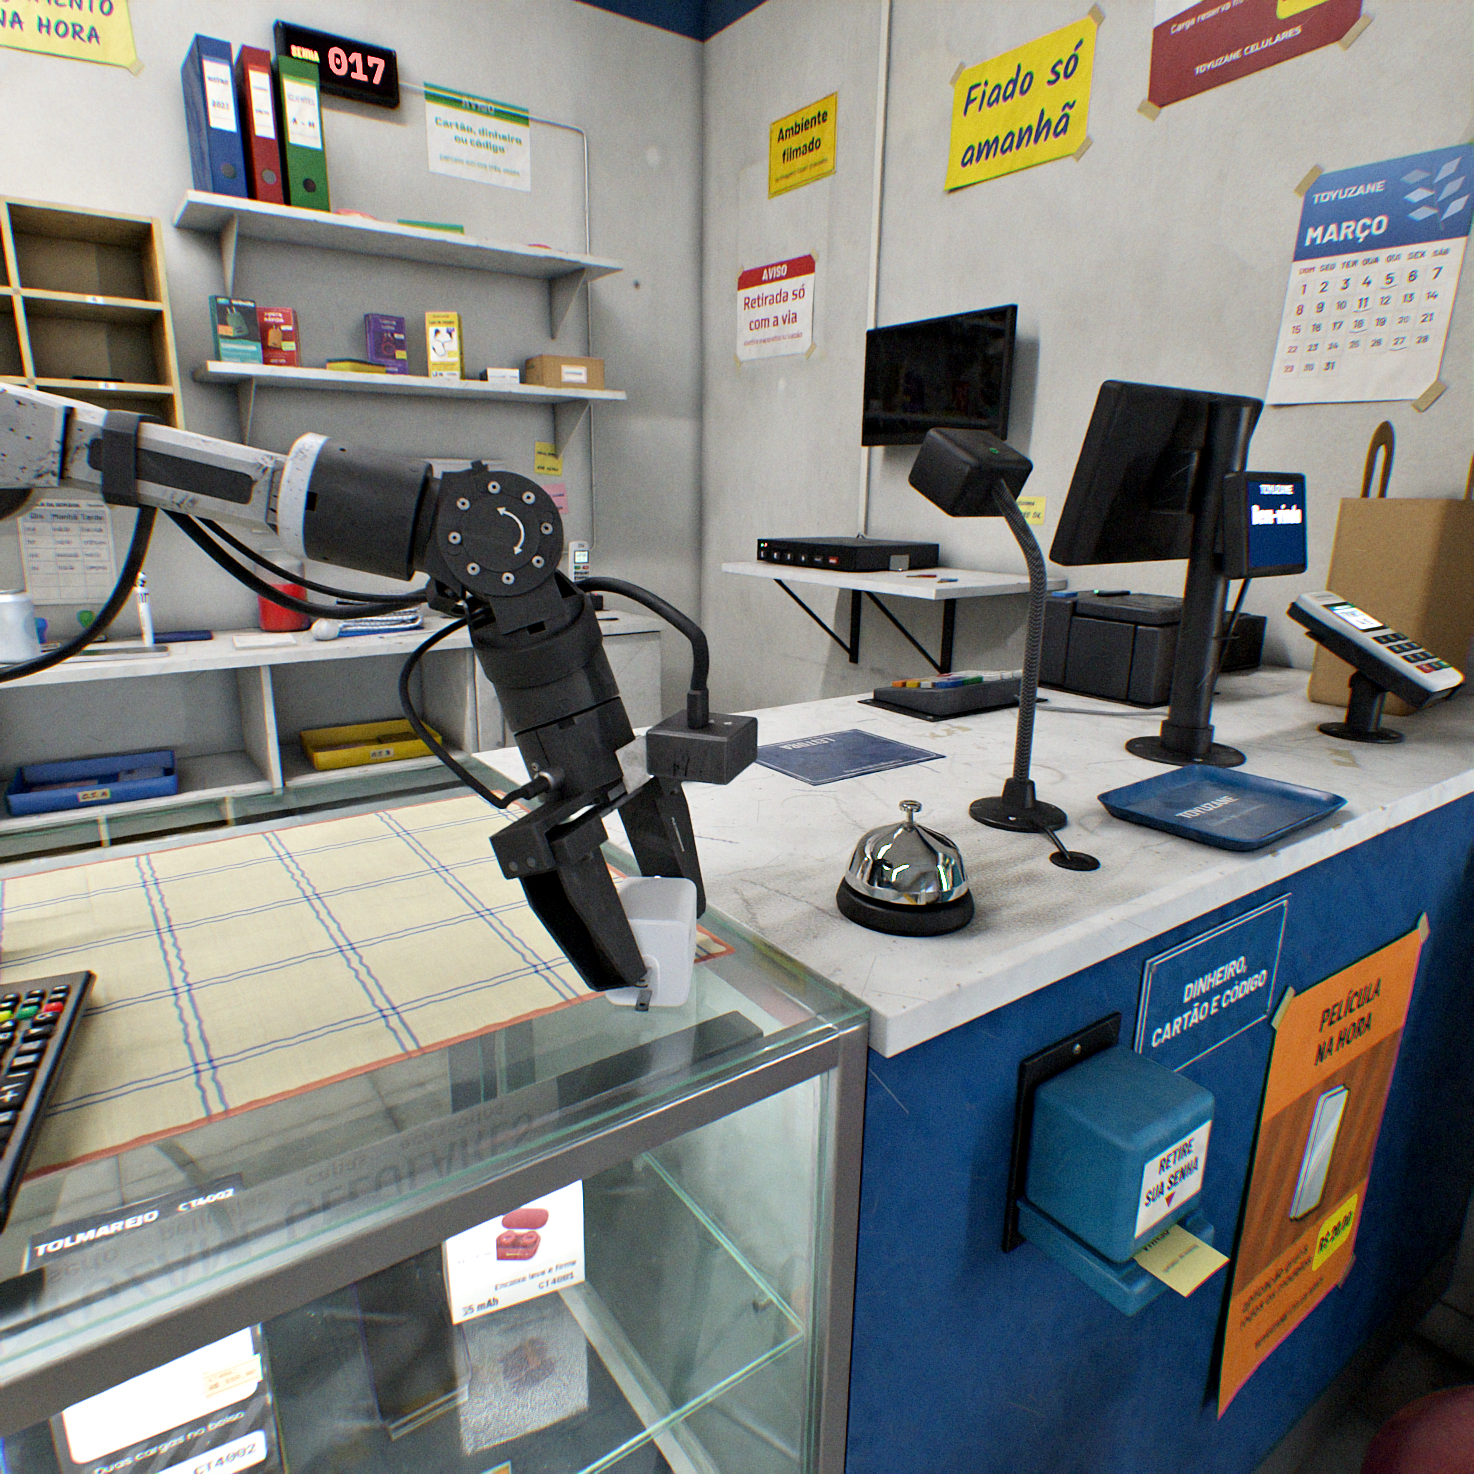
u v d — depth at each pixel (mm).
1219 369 1454
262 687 1777
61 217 1581
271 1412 459
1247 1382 942
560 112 2197
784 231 2212
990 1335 623
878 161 1937
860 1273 524
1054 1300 665
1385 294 1264
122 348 1810
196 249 1853
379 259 2043
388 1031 452
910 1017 482
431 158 2059
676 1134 421
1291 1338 994
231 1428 450
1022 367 1738
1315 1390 1086
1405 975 951
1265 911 725
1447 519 1063
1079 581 1702
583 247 2295
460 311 2162
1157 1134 536
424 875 633
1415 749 977
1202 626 905
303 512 422
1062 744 982
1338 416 1330
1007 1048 562
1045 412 1712
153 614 1941
